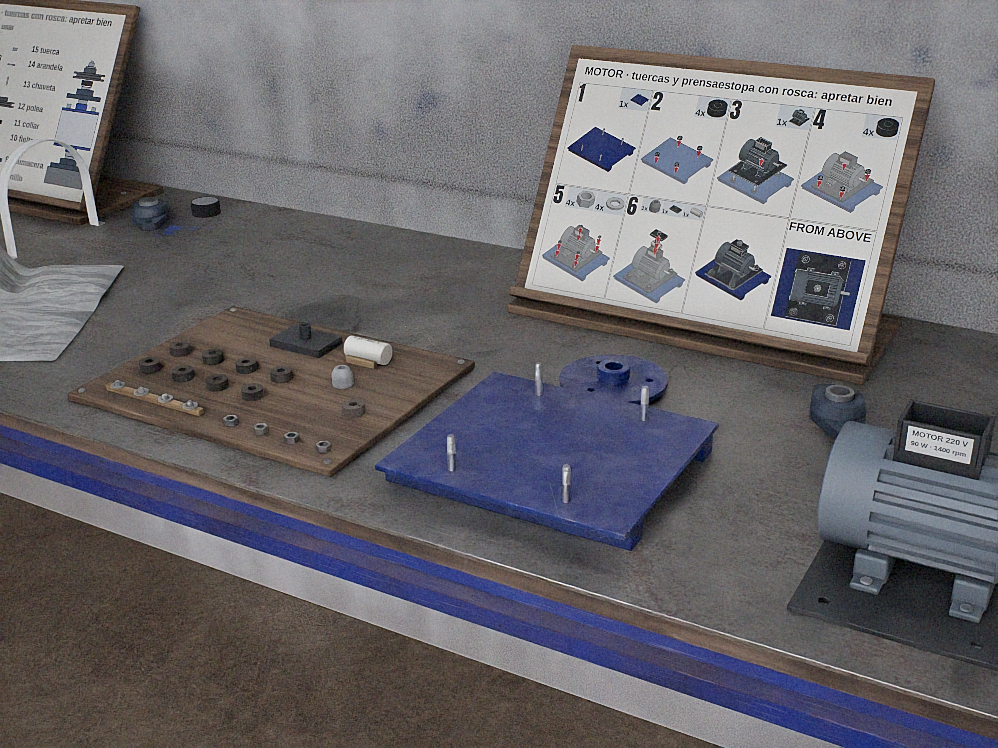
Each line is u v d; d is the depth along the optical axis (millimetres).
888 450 1004
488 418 1255
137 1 1945
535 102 1668
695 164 1479
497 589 1139
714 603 1013
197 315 1574
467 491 1129
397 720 2027
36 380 1412
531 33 1630
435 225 1832
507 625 1975
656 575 1050
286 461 1227
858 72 1407
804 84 1432
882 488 989
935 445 976
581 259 1530
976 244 1454
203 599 2334
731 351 1428
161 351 1456
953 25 1371
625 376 1355
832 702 1002
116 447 1272
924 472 981
